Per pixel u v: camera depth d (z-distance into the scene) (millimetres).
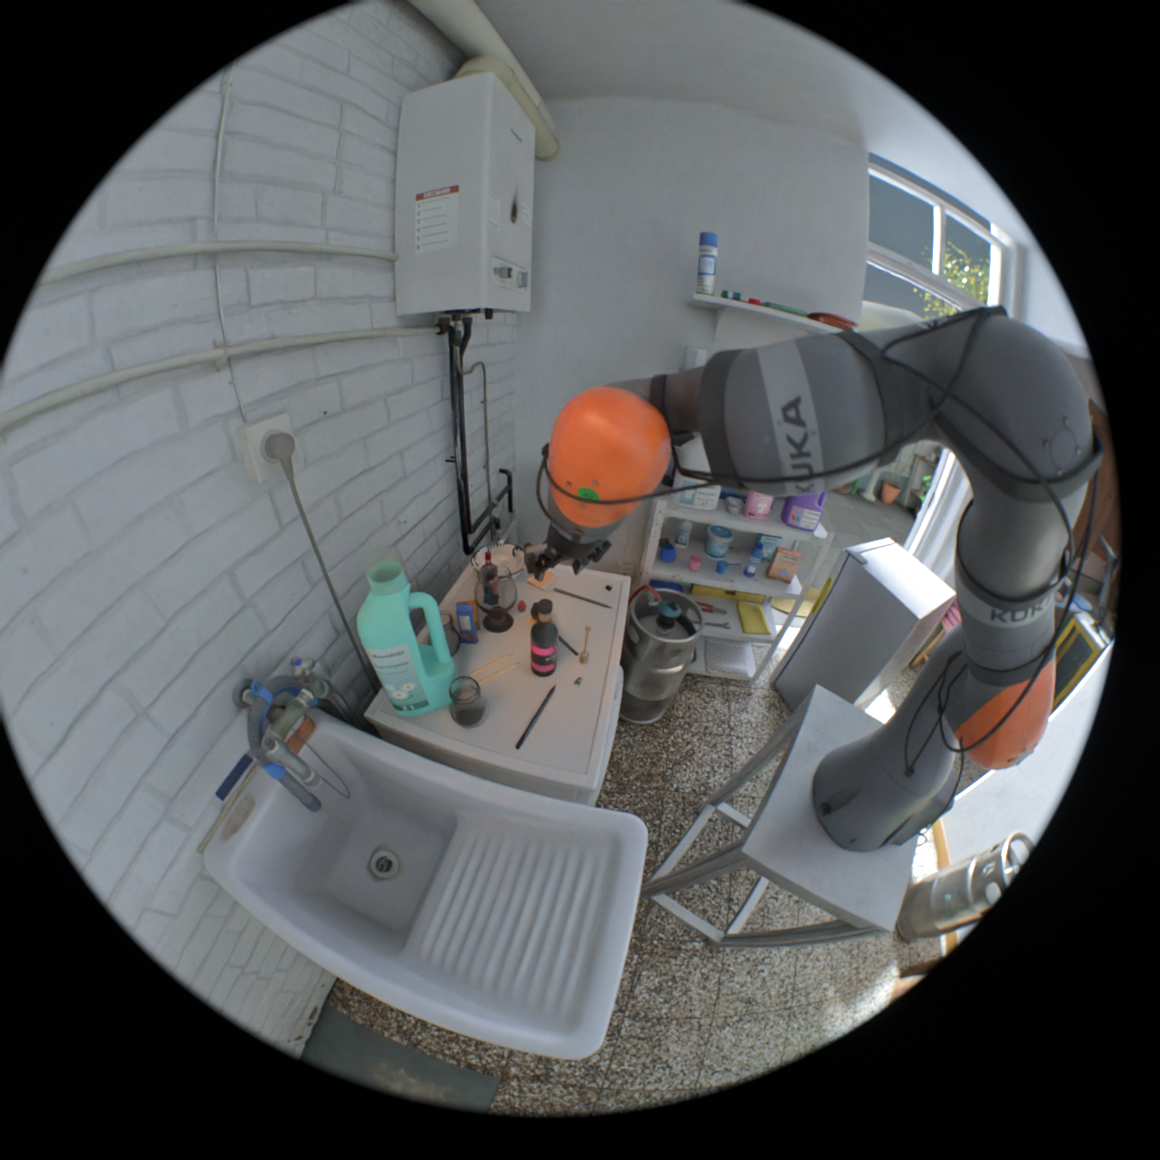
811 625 1400
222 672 407
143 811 214
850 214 713
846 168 600
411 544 946
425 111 389
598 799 1216
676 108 682
